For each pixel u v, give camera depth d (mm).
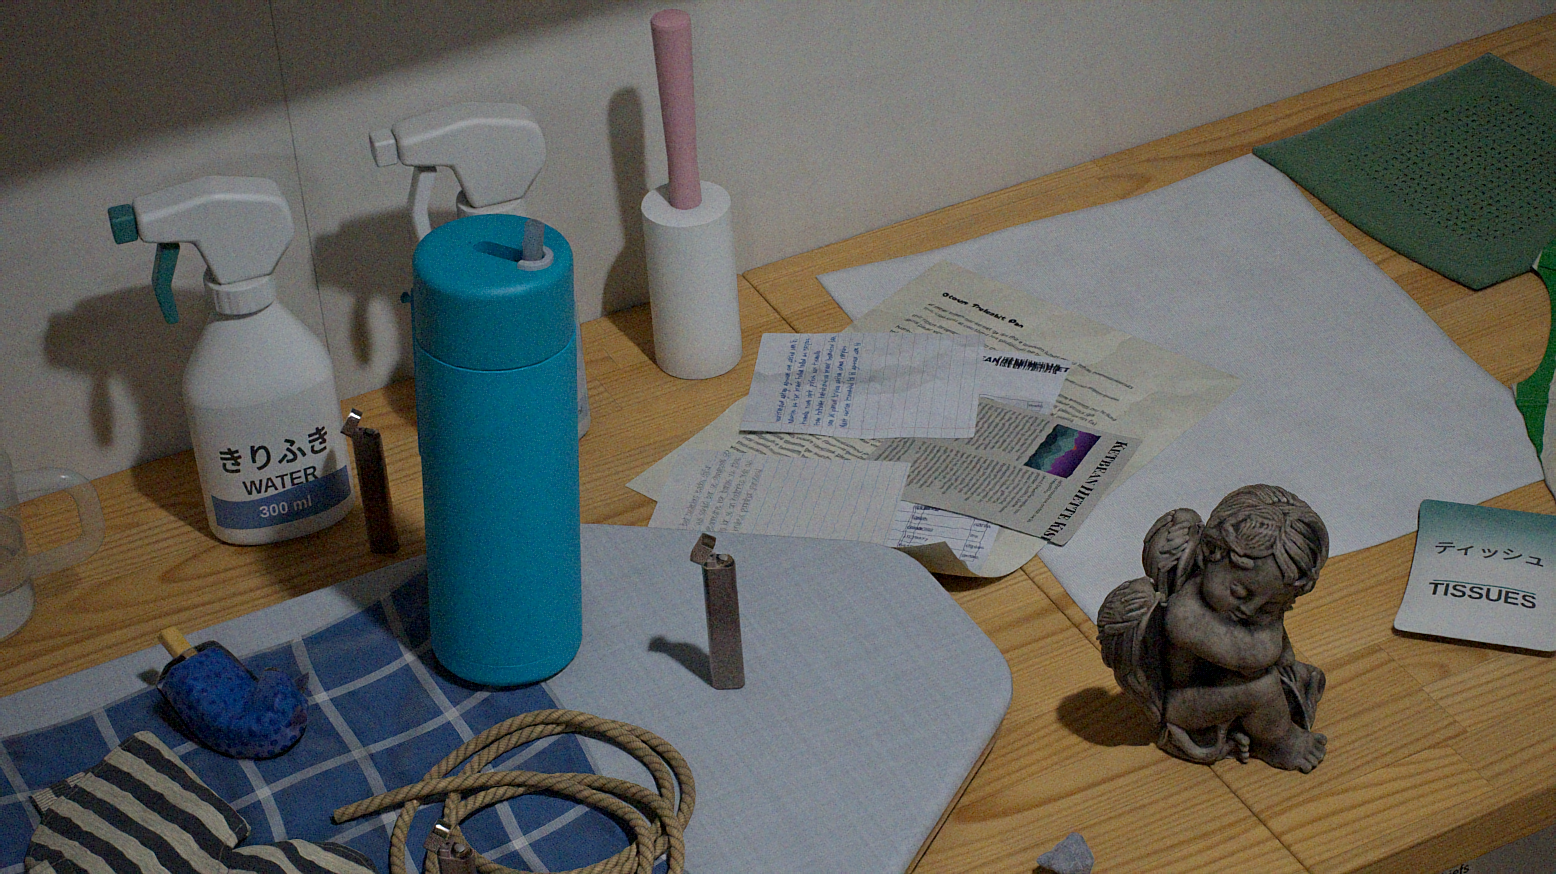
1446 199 1847
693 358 1737
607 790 1413
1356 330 1745
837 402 1718
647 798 1396
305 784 1434
